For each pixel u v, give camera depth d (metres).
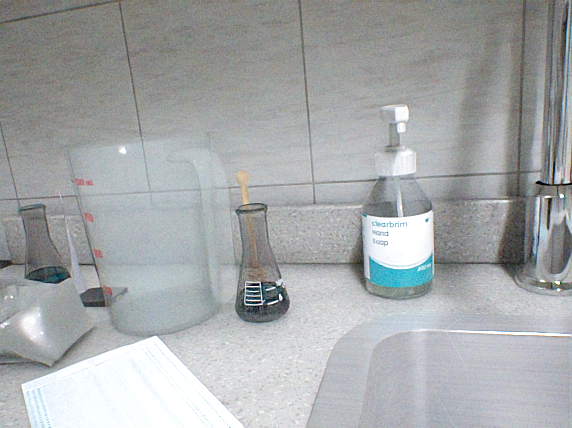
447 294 0.391
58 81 0.545
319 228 0.483
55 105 0.555
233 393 0.286
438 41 0.426
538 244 0.371
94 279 0.522
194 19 0.482
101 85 0.531
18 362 0.352
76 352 0.358
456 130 0.442
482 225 0.439
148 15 0.495
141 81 0.516
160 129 0.525
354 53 0.449
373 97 0.454
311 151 0.485
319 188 0.493
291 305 0.401
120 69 0.520
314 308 0.391
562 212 0.355
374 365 0.317
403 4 0.426
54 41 0.533
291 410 0.264
